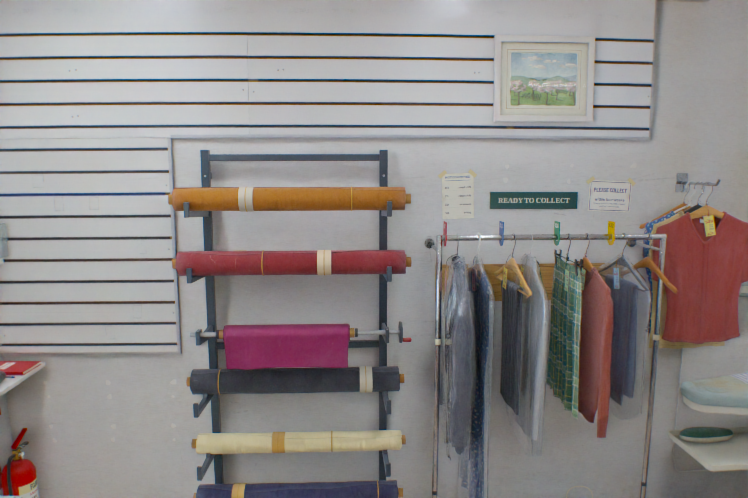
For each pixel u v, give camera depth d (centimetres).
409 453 289.6
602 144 272.9
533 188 274.1
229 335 241.9
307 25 256.8
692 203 279.2
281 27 256.3
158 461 283.5
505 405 288.7
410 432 288.1
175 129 260.1
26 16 249.8
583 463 295.5
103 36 252.8
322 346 244.8
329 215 270.9
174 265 233.6
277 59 258.2
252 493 263.1
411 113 264.6
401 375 261.9
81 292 268.1
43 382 274.9
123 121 258.4
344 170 268.4
